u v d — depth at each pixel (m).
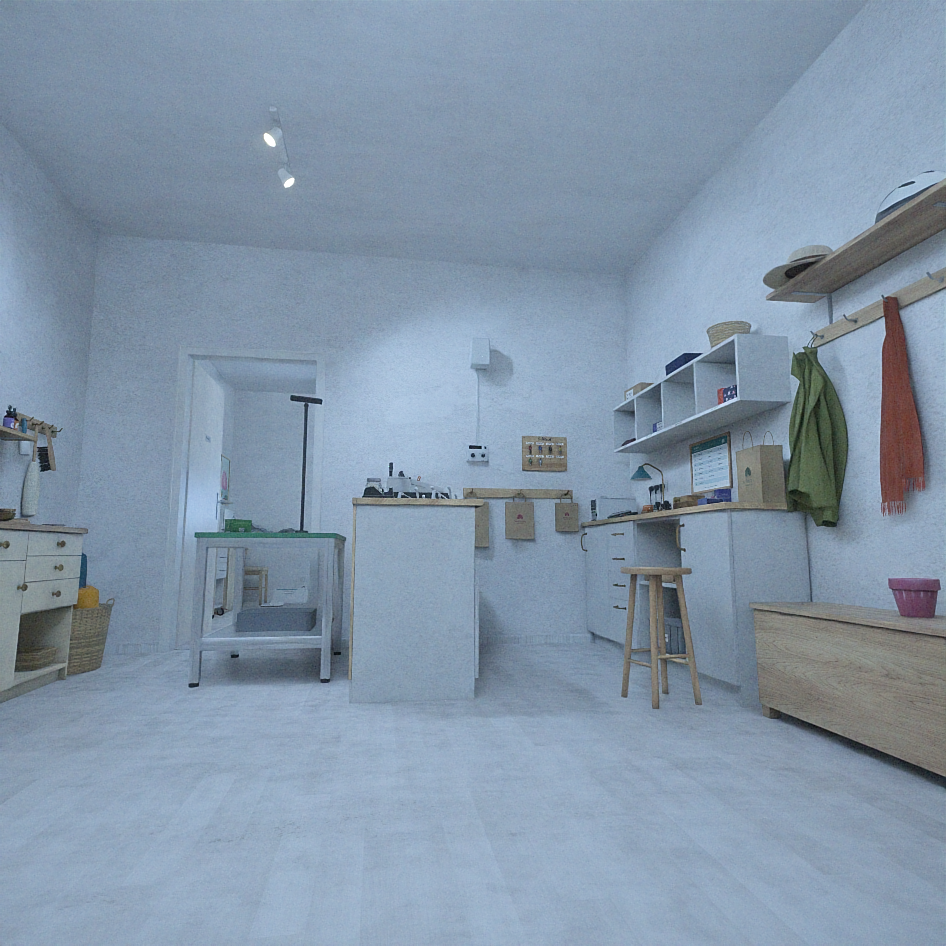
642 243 4.628
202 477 4.937
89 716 2.592
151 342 4.496
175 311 4.549
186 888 1.268
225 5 2.661
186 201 4.108
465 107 3.233
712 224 3.799
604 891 1.252
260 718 2.534
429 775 1.885
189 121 3.358
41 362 3.811
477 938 1.101
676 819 1.588
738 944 1.094
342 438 4.614
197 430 4.774
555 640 4.650
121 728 2.410
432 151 3.580
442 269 4.901
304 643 3.232
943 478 2.232
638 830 1.523
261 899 1.225
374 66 2.971
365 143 3.515
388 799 1.704
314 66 2.975
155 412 4.438
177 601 4.393
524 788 1.784
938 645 1.808
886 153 2.524
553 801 1.693
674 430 3.739
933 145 2.317
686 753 2.106
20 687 2.985
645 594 3.820
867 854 1.426
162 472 4.394
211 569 5.273
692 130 3.412
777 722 2.507
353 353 4.708
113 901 1.227
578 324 5.017
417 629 2.863
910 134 2.416
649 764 1.993
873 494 2.533
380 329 4.764
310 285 4.724
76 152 3.633
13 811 1.658
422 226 4.389
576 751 2.115
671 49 2.876
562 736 2.286
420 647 2.855
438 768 1.945
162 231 4.491
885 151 2.529
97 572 4.251
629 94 3.147
